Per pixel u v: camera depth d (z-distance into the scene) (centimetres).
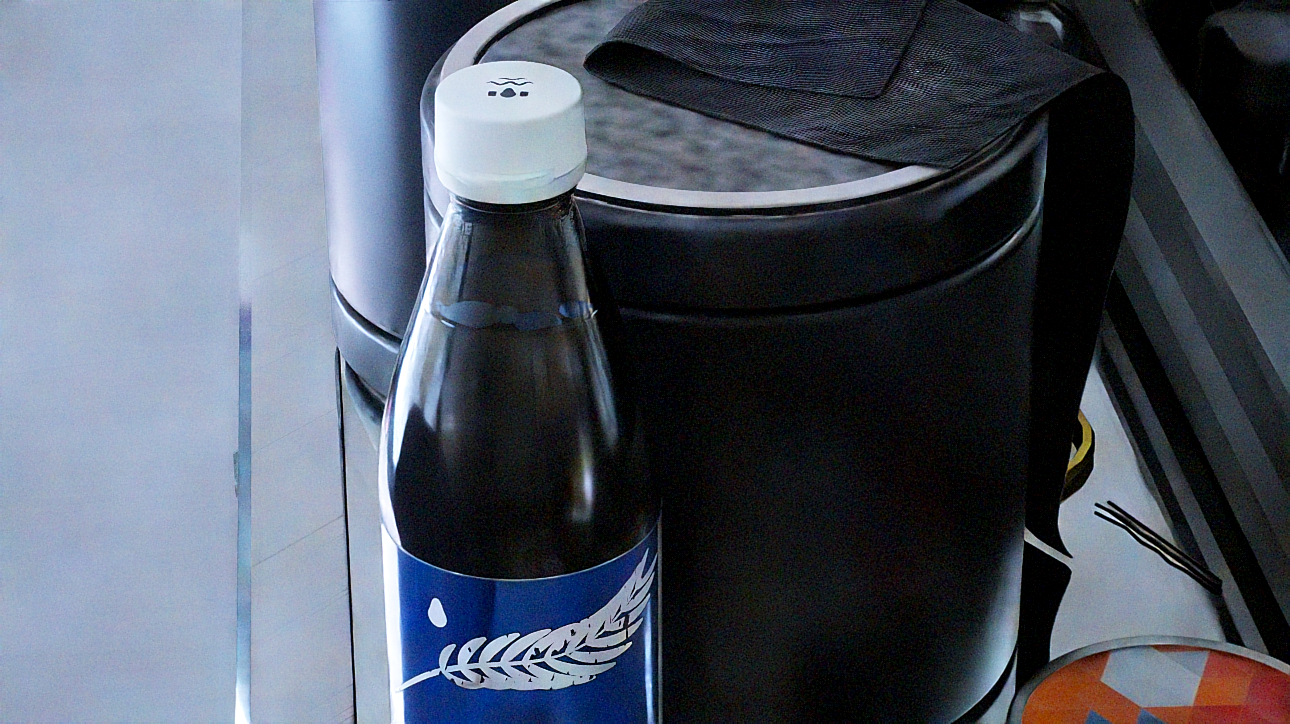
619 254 74.7
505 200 68.4
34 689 165.4
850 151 76.8
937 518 79.5
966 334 77.6
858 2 83.5
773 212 74.2
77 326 155.8
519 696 72.5
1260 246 92.7
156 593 163.4
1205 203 96.6
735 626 79.0
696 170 76.3
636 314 75.3
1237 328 92.8
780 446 76.6
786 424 76.3
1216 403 92.7
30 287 154.6
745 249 74.0
